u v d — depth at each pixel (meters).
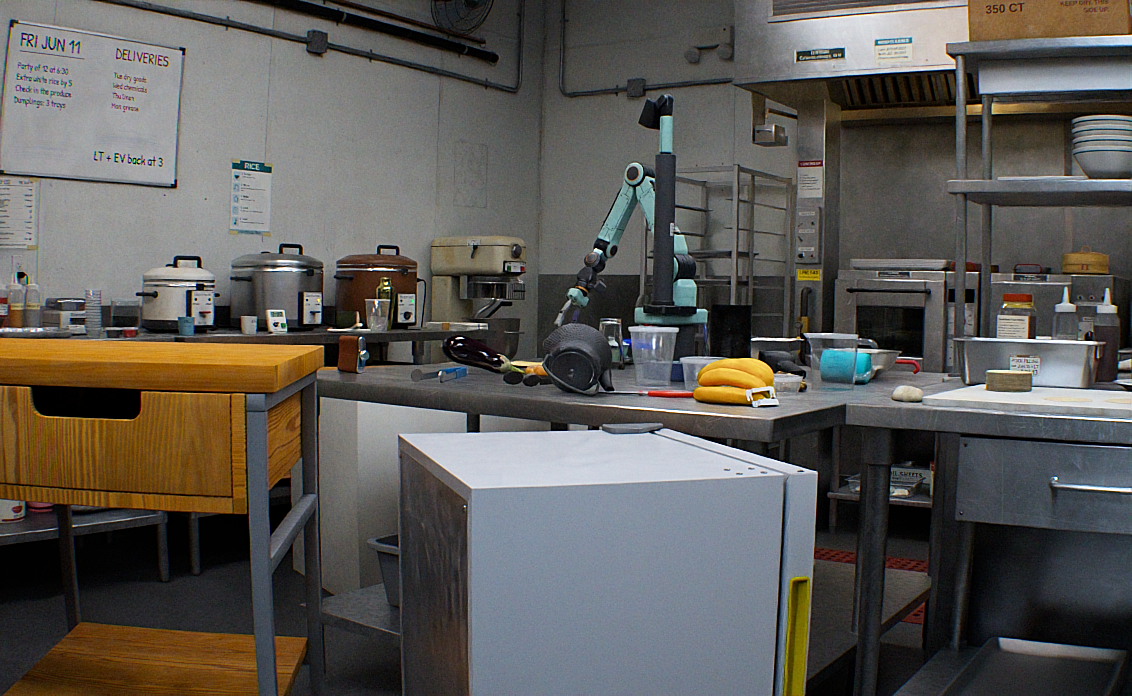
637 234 6.398
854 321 4.861
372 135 5.540
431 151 5.927
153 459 1.271
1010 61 2.528
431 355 5.875
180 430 1.275
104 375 1.262
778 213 5.914
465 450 1.517
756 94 4.825
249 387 1.289
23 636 2.872
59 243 4.028
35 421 1.247
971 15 2.511
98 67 4.115
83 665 1.518
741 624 1.356
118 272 4.287
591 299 6.574
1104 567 2.337
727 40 5.980
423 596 1.495
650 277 6.351
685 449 1.582
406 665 1.638
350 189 5.429
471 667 1.235
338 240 5.376
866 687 1.879
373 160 5.557
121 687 1.452
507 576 1.243
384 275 4.979
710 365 2.293
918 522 5.197
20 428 1.244
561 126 6.679
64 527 1.709
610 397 2.329
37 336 3.291
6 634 2.859
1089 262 4.372
